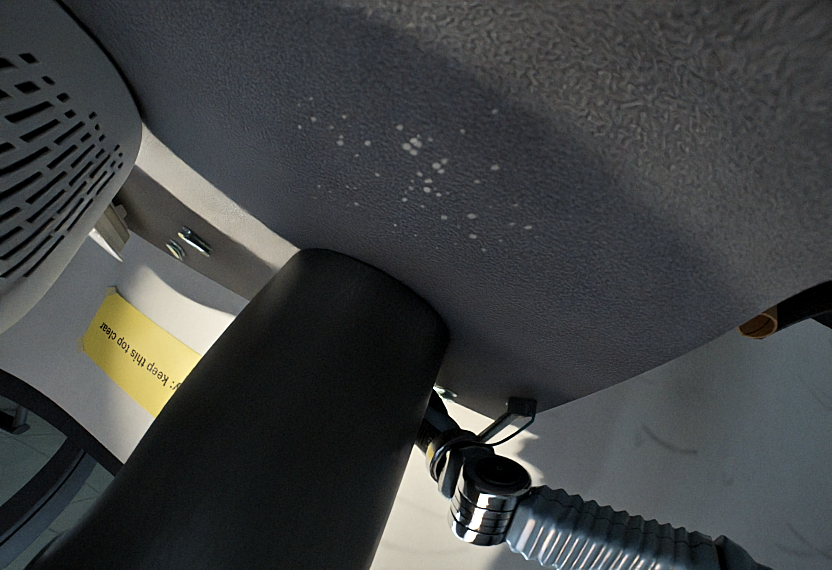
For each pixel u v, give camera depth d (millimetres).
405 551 537
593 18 86
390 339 281
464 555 542
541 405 418
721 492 605
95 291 637
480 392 475
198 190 316
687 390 694
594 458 625
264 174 244
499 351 333
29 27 154
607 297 201
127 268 668
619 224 154
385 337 279
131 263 674
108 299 632
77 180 192
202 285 675
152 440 213
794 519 592
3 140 156
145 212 470
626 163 127
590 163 135
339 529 235
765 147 87
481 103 134
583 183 145
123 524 171
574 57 101
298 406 236
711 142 99
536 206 169
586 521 270
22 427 860
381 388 270
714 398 692
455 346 369
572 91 113
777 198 98
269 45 142
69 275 641
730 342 753
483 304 272
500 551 549
